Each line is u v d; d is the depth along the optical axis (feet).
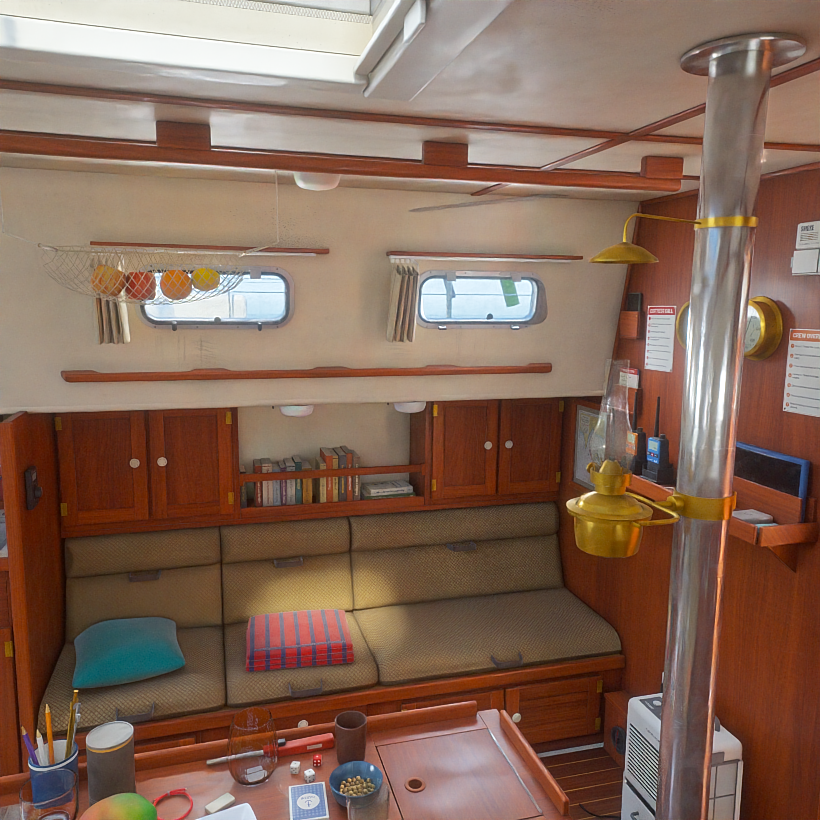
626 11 2.711
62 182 6.402
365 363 7.746
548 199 7.644
